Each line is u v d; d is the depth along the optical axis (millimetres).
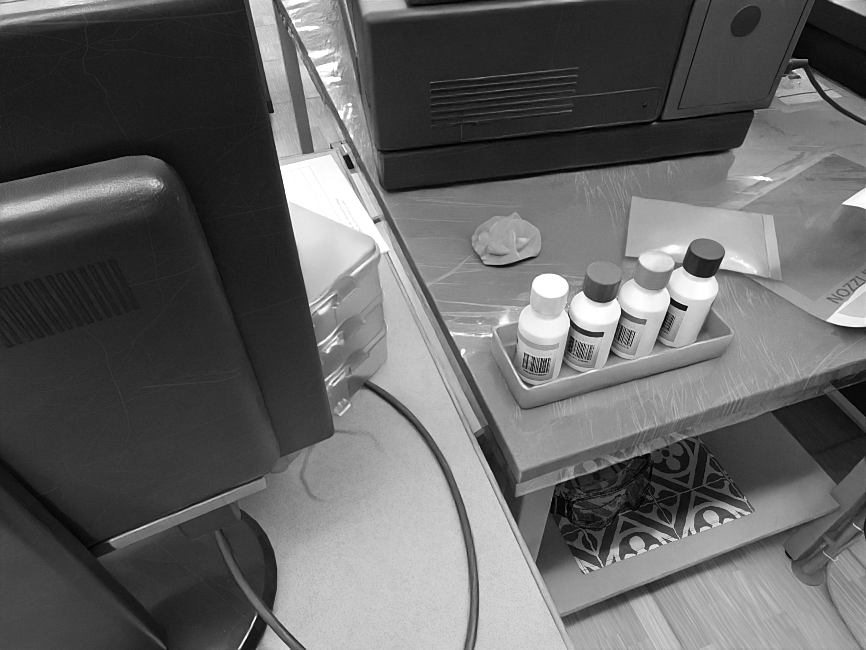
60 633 311
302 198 730
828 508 1029
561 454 490
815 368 548
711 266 497
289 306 292
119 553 423
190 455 293
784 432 1131
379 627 403
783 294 612
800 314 594
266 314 289
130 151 207
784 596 1143
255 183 236
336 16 1116
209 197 232
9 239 183
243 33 197
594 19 625
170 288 219
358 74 757
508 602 413
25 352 212
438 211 713
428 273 640
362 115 869
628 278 631
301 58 2746
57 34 175
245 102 212
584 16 621
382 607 412
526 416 515
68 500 277
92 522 297
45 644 311
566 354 539
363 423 512
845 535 1052
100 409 246
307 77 2619
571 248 665
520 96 668
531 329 490
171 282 217
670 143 756
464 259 655
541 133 710
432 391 534
